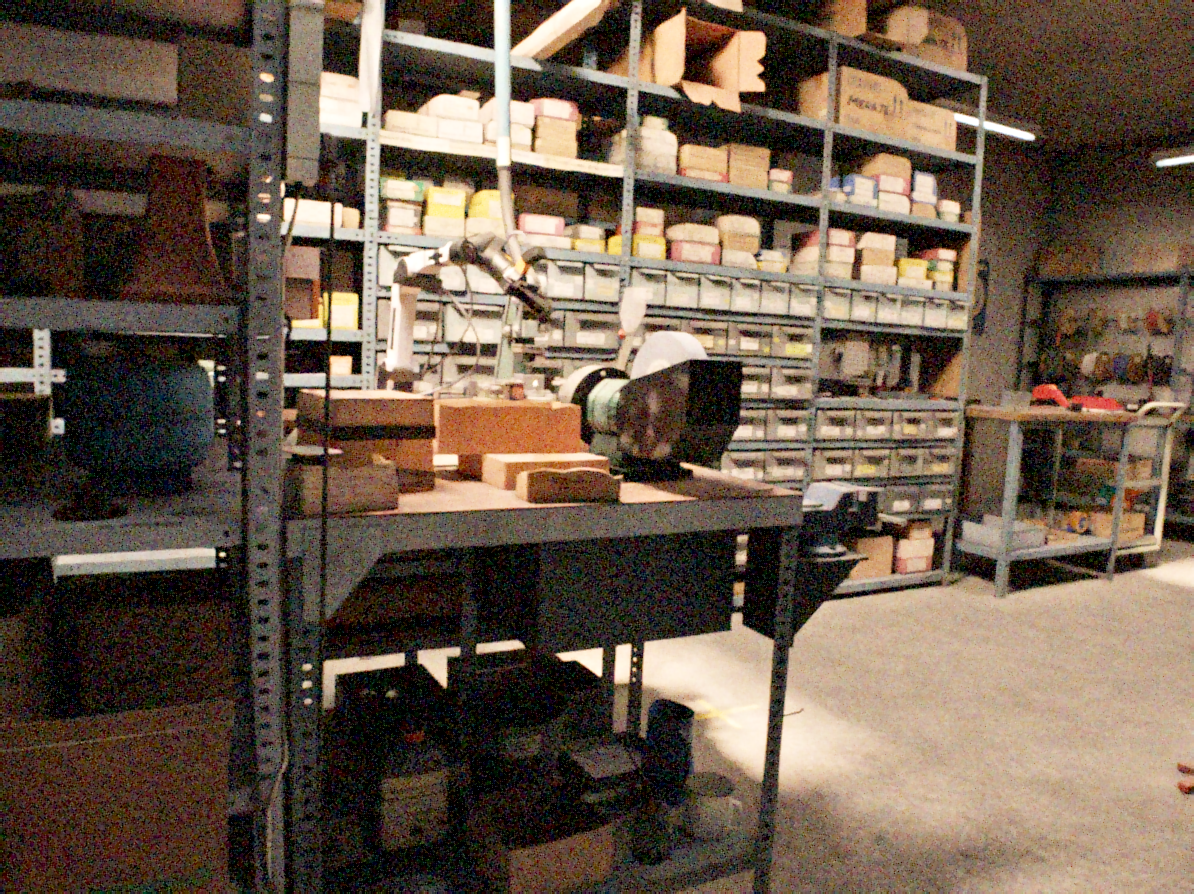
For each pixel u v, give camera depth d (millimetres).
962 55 3906
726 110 3439
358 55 2940
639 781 1830
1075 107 5550
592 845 1448
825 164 3538
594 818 1513
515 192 4594
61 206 1068
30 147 1165
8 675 1005
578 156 3307
